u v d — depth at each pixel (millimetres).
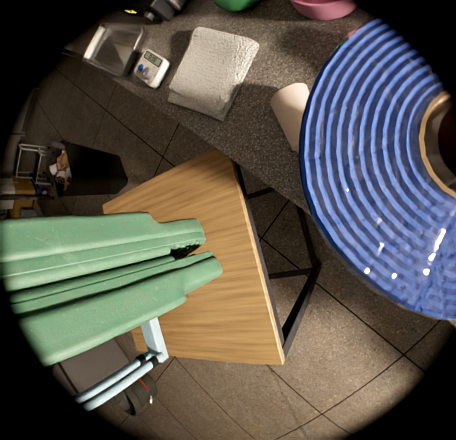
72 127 2283
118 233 61
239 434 1461
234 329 464
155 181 547
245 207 449
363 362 1063
